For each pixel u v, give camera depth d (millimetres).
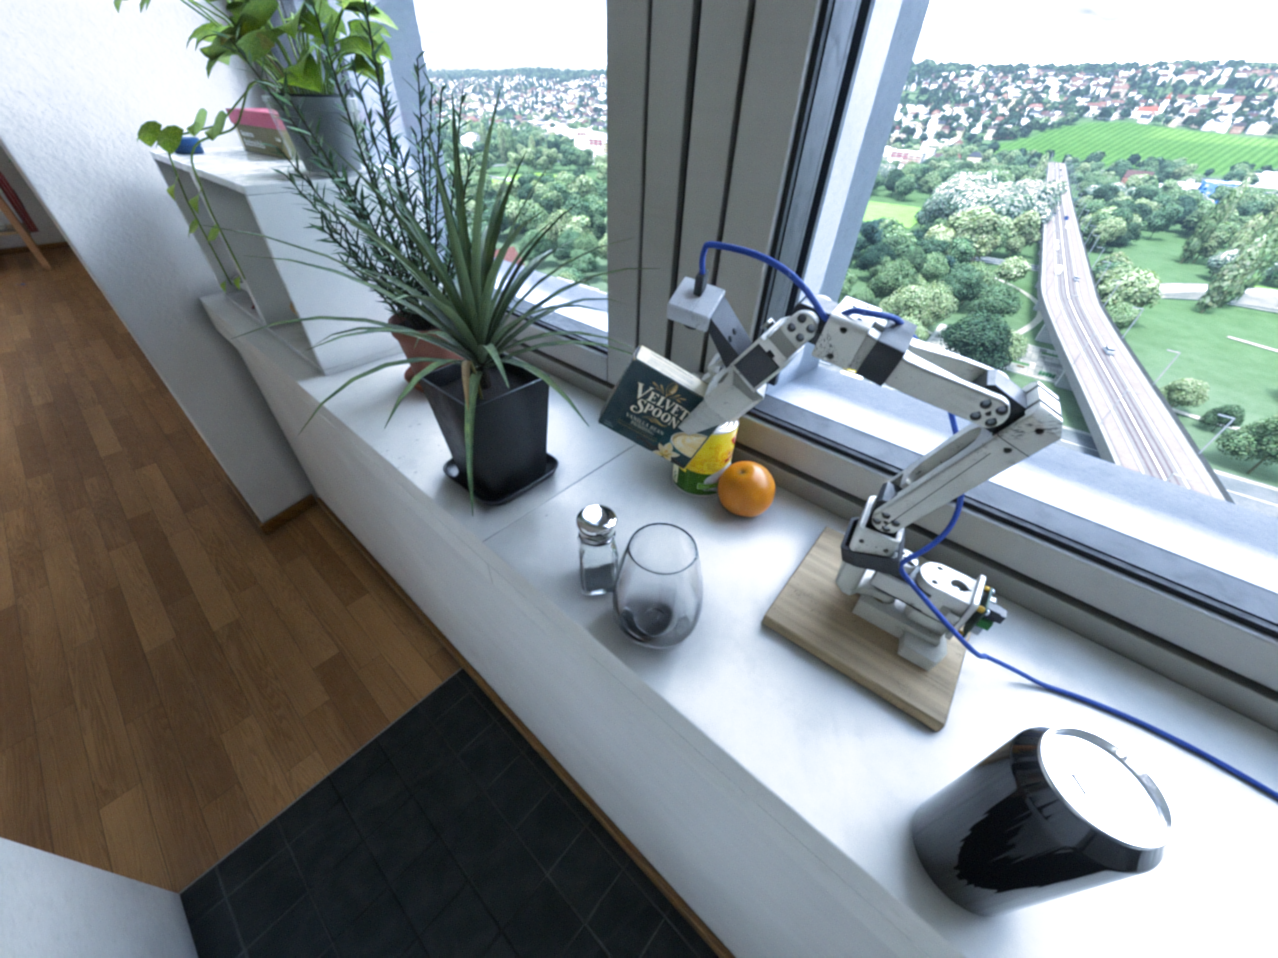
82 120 893
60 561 1355
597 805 895
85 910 613
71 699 1056
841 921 425
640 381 452
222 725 1023
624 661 433
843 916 417
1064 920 303
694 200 527
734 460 671
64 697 1059
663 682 419
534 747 995
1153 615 423
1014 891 262
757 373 369
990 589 399
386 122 593
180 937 741
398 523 901
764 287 530
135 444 1799
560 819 909
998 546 485
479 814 911
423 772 964
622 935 785
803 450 587
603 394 800
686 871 697
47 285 3136
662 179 541
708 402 403
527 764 982
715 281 569
